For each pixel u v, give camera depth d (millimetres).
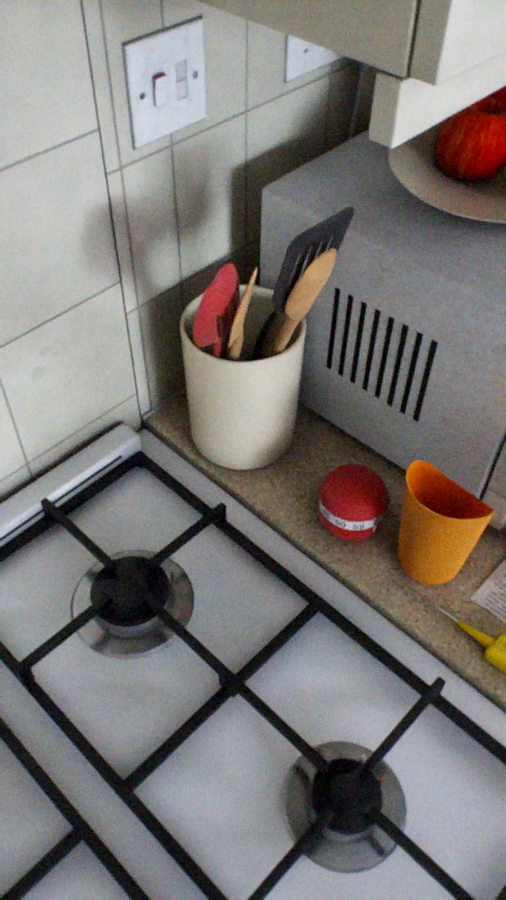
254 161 784
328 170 751
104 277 717
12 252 625
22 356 695
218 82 690
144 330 801
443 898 568
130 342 796
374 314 715
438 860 585
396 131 423
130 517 800
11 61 536
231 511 806
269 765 632
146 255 743
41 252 647
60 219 643
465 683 681
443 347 678
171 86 649
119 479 834
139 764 631
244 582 749
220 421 774
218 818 604
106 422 838
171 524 794
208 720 657
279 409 773
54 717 641
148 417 883
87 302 718
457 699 671
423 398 732
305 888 572
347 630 699
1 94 544
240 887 572
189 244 780
